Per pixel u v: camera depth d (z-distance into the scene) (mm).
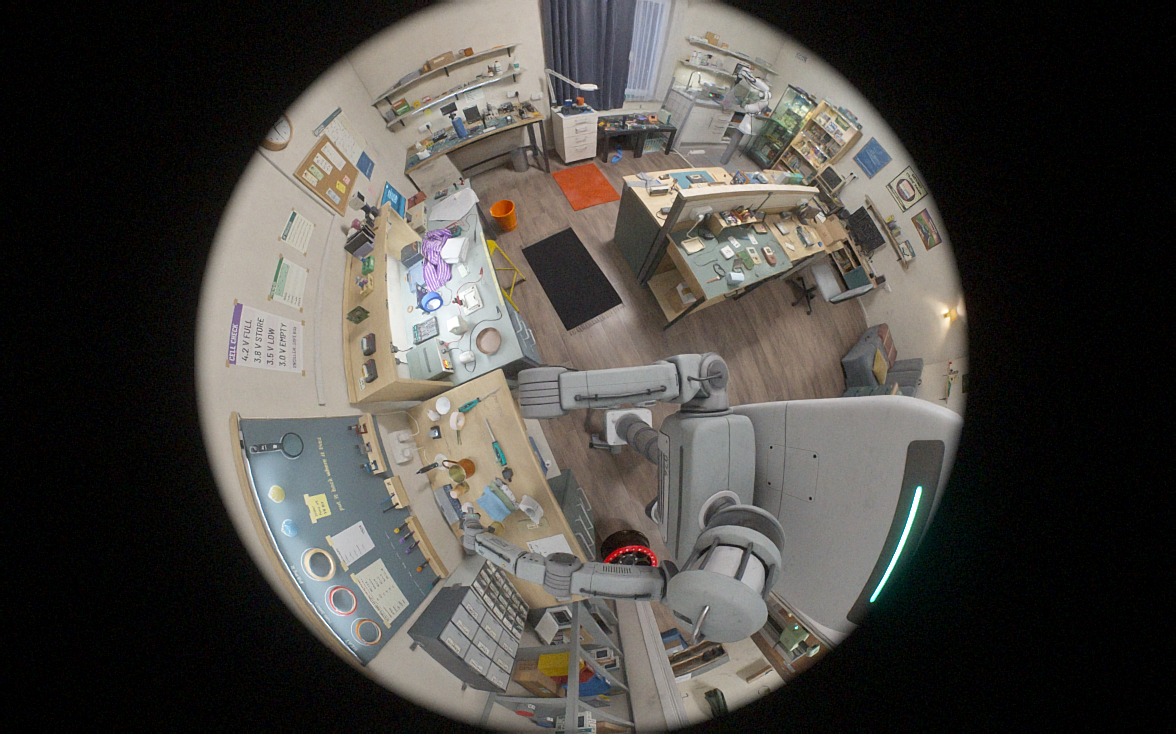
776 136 1797
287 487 223
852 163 969
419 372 944
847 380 1691
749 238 1199
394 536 495
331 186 542
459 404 900
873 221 1160
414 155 1426
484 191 2198
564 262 1989
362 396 609
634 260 1827
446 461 798
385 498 555
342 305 661
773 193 1000
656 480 1661
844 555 111
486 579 635
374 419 676
